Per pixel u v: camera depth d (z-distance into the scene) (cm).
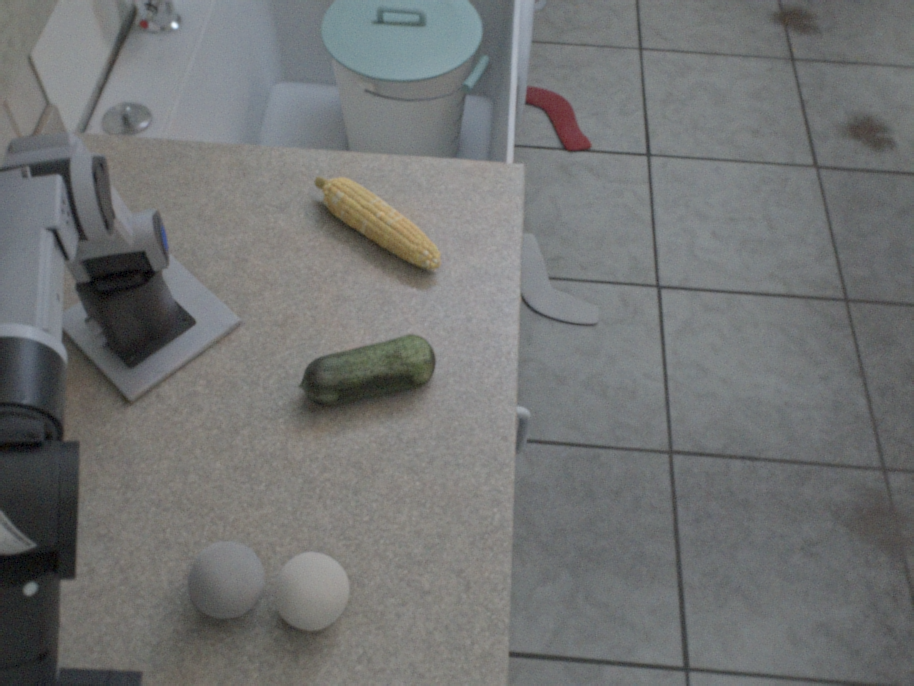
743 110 262.5
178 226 112.4
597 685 169.9
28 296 54.5
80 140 70.5
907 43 281.9
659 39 280.4
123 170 117.7
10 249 56.9
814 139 256.2
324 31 149.8
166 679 81.6
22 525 45.7
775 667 172.5
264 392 99.0
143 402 98.0
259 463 94.1
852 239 235.0
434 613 85.6
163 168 118.1
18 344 50.8
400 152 159.0
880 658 173.9
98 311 93.7
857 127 259.0
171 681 81.6
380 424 97.0
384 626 84.8
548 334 215.7
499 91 163.8
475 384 100.2
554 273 226.4
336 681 81.9
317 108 177.3
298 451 95.0
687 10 289.1
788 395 207.4
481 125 175.5
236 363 101.1
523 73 194.2
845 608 179.3
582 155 250.6
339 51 146.8
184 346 101.0
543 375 209.1
